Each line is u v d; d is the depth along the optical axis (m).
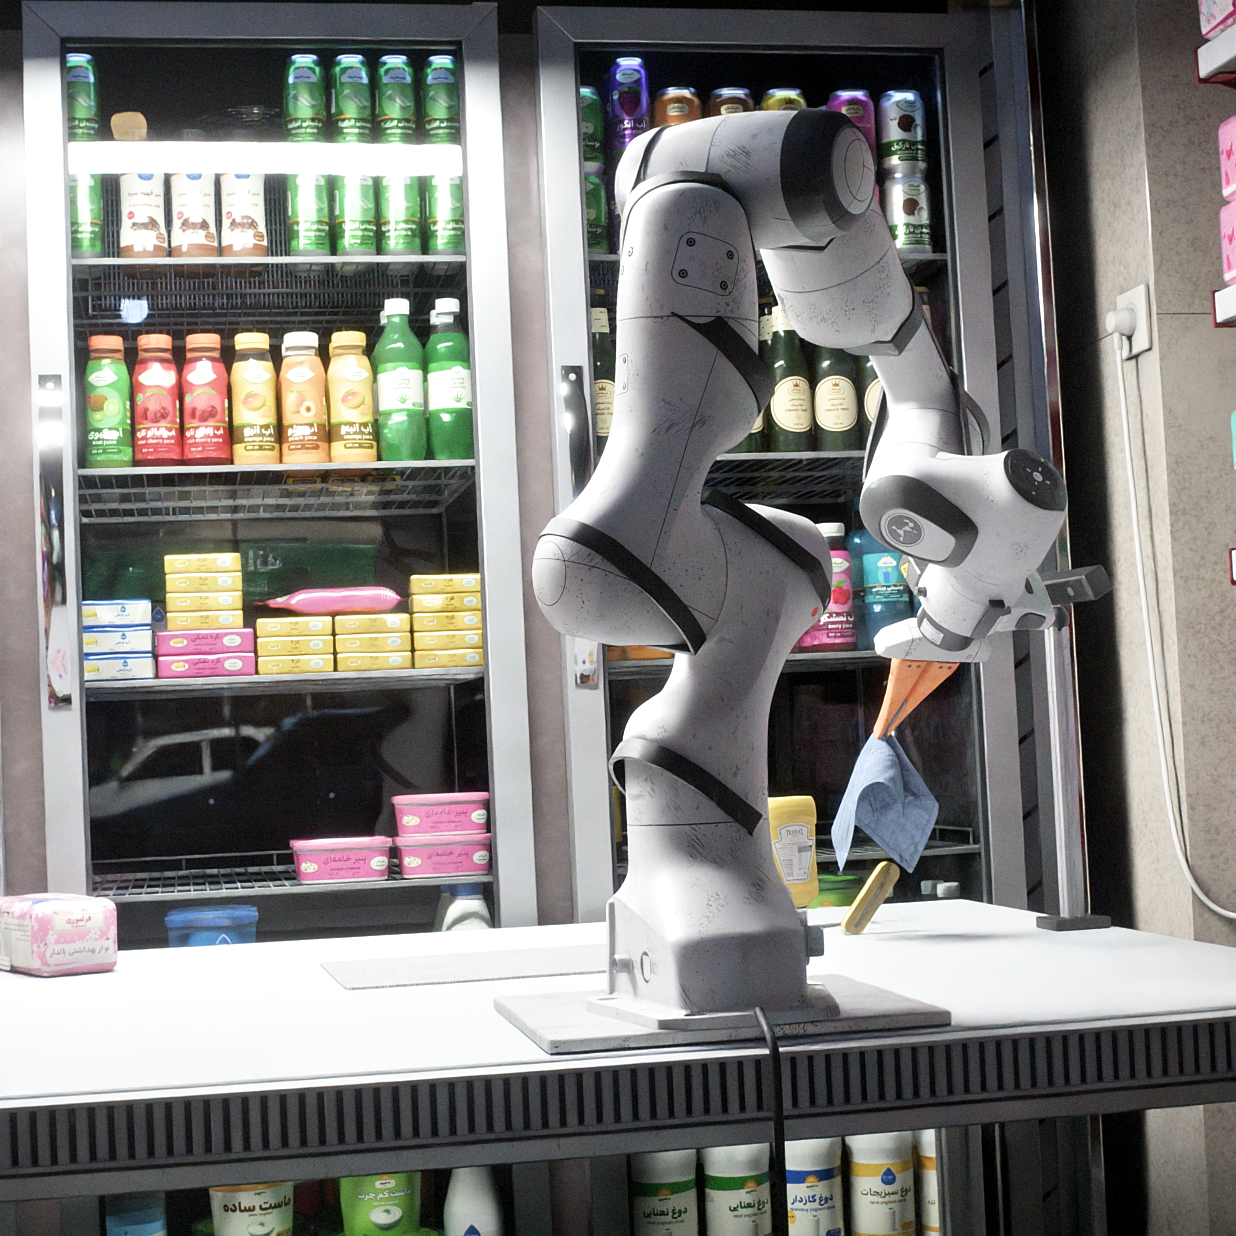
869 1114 1.594
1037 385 2.970
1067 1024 1.607
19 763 2.709
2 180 2.749
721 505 1.727
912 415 2.083
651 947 1.649
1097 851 3.080
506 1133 1.505
